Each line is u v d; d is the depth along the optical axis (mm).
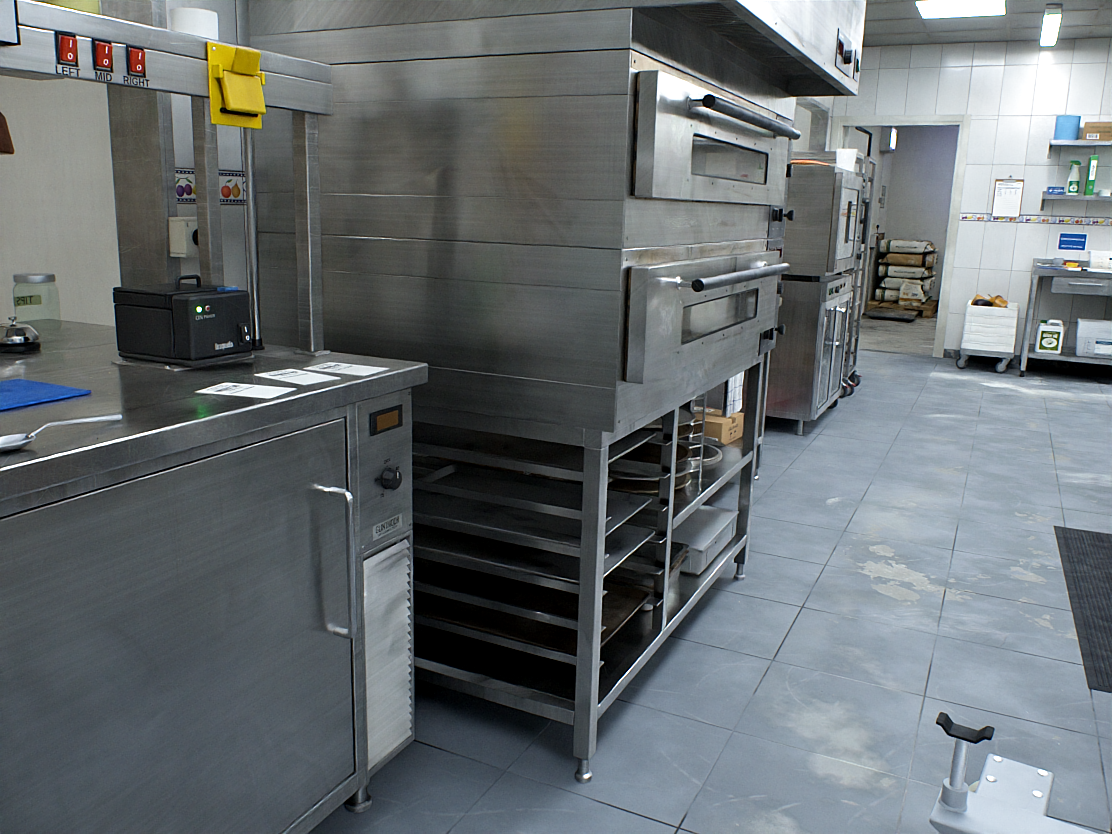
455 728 2214
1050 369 7840
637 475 2480
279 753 1517
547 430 1884
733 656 2613
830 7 2242
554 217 1775
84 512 1128
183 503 1268
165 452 1194
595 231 1743
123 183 1974
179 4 1906
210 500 1313
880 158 11478
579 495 2357
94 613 1158
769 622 2836
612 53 1662
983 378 7296
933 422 5672
